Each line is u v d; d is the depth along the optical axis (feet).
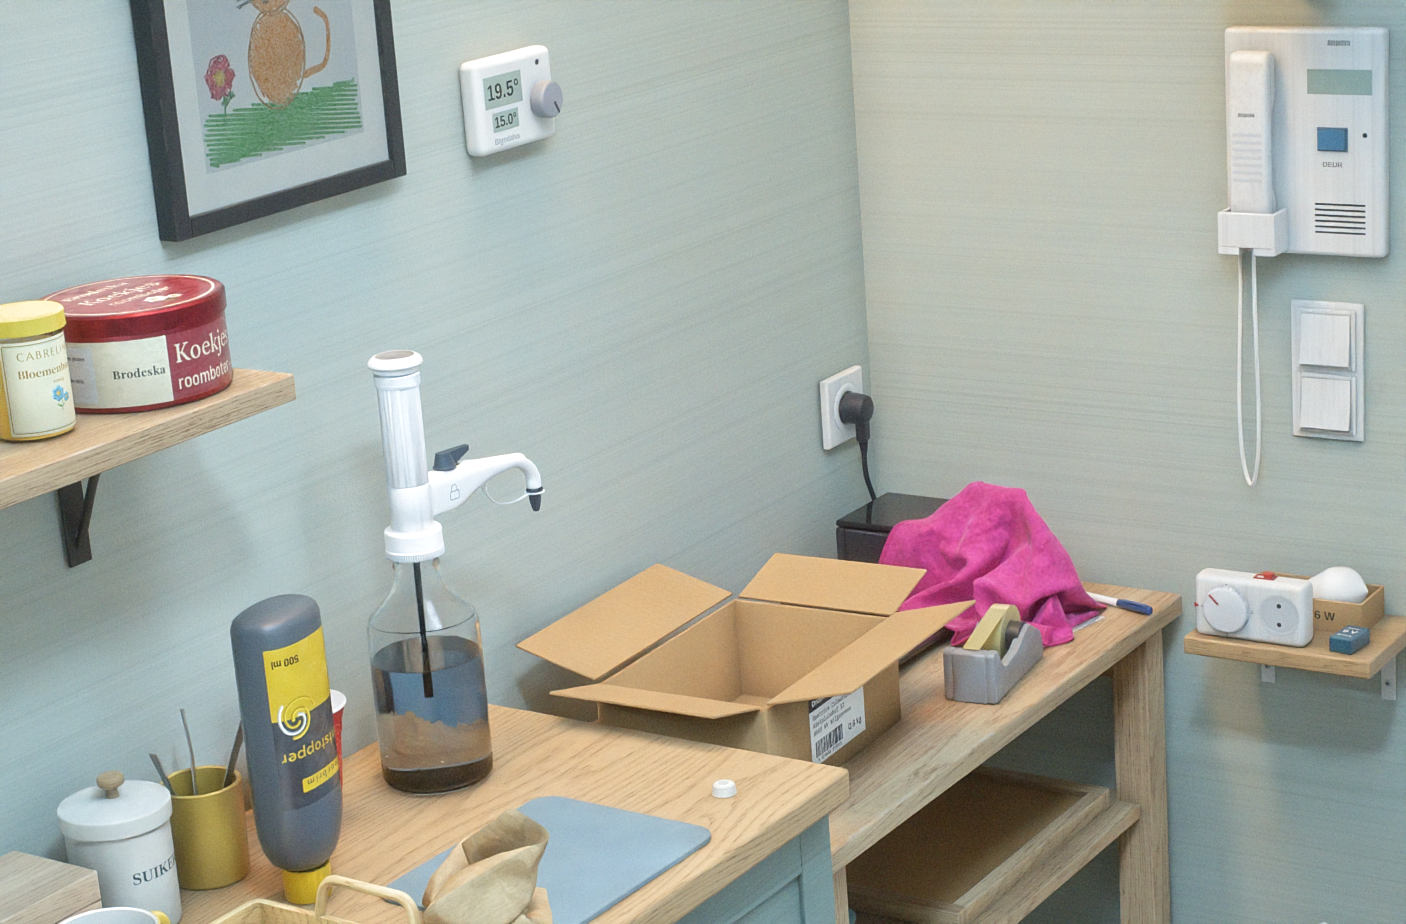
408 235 8.484
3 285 7.160
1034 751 10.948
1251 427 10.041
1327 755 10.232
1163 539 10.367
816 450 10.611
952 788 10.582
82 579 7.490
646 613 9.265
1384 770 10.120
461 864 7.247
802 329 10.442
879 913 9.668
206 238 7.759
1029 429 10.560
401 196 8.439
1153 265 10.082
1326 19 9.468
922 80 10.405
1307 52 9.461
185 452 7.771
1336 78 9.428
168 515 7.738
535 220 9.006
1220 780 10.514
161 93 7.457
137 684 7.701
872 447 10.964
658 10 9.467
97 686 7.574
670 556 9.847
